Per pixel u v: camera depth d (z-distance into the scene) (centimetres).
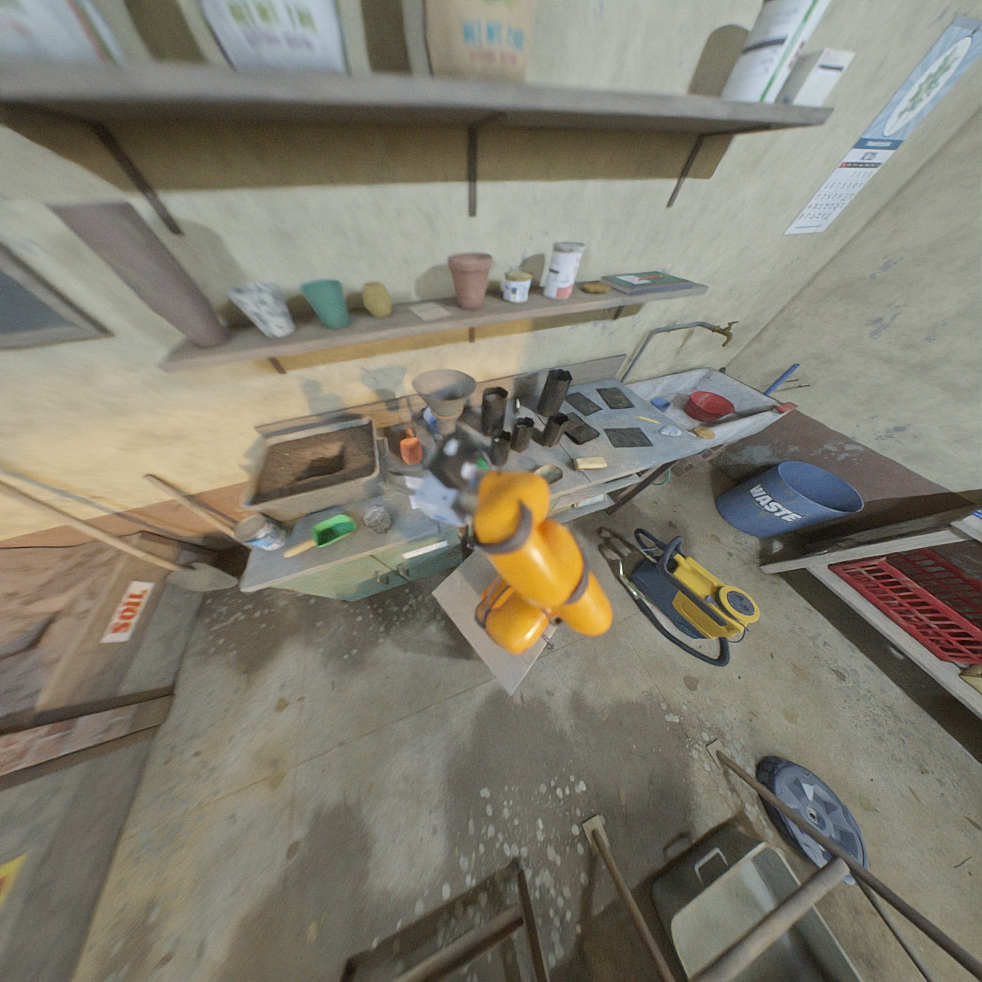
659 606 129.7
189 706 109.6
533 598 25.6
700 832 85.8
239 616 132.4
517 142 57.0
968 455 100.0
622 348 123.8
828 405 131.8
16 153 40.1
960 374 97.3
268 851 85.1
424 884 80.5
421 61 45.1
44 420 71.2
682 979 69.8
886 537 124.9
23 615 94.7
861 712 104.0
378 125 49.3
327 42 33.0
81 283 53.4
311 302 57.5
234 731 104.3
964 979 68.5
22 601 96.4
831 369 127.6
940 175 90.9
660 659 117.3
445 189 59.6
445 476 24.7
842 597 114.6
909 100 73.9
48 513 82.8
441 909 77.6
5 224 44.9
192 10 36.0
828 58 48.6
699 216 83.3
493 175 60.2
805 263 115.7
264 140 46.6
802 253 110.2
